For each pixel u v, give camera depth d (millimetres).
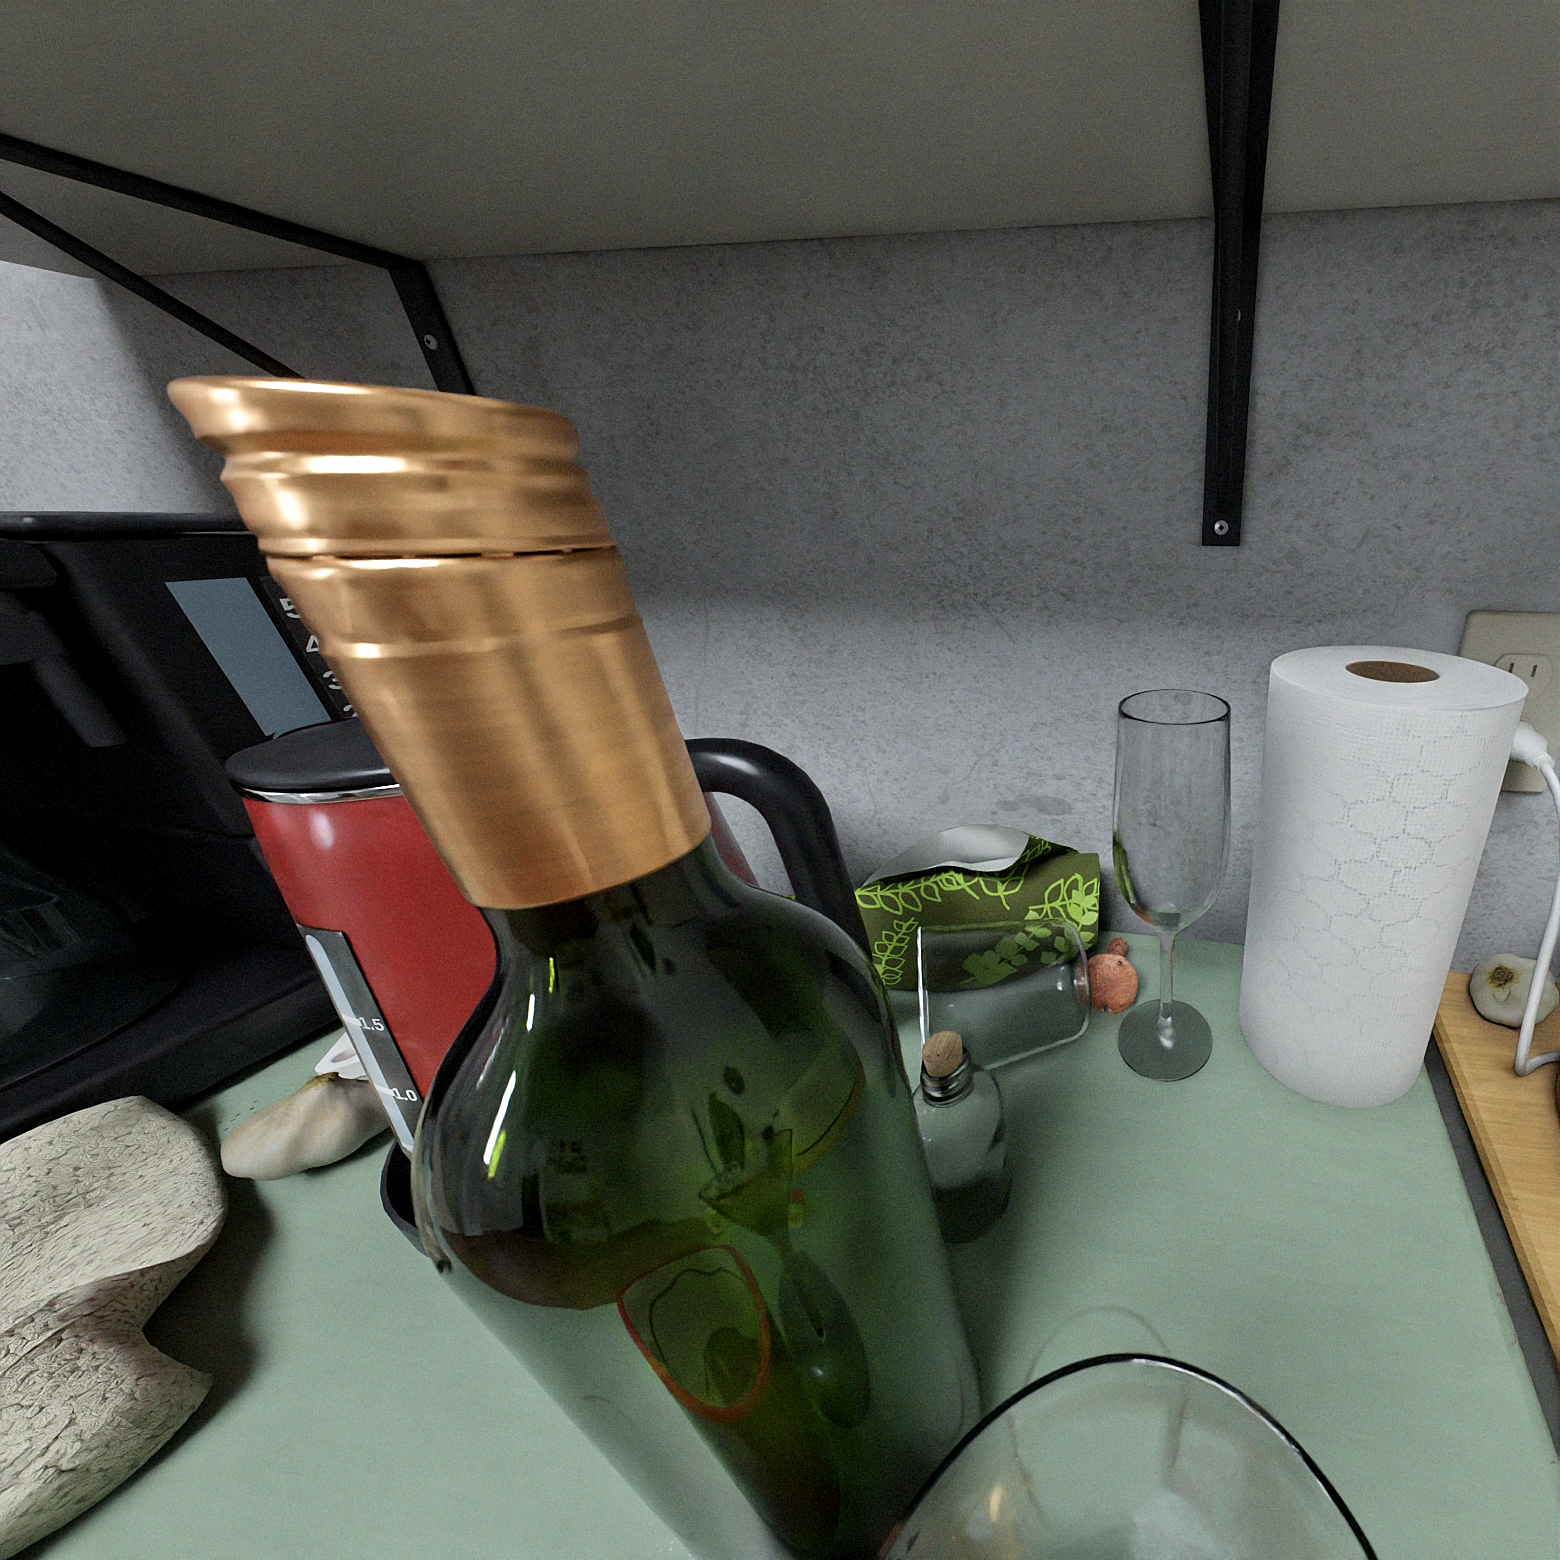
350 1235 250
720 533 374
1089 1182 273
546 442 73
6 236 305
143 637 275
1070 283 295
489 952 211
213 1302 229
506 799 76
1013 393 318
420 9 163
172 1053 293
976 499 344
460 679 70
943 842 379
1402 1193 269
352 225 290
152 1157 269
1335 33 168
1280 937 291
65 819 346
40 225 231
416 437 63
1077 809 421
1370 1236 253
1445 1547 177
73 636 268
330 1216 257
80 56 181
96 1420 179
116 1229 240
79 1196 251
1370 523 319
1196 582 345
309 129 216
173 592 281
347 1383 208
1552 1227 257
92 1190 254
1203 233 279
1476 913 409
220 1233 251
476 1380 209
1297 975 289
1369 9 160
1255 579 340
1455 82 187
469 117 208
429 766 73
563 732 78
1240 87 159
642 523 379
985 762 416
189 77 190
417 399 62
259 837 193
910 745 419
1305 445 309
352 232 297
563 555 75
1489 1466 192
